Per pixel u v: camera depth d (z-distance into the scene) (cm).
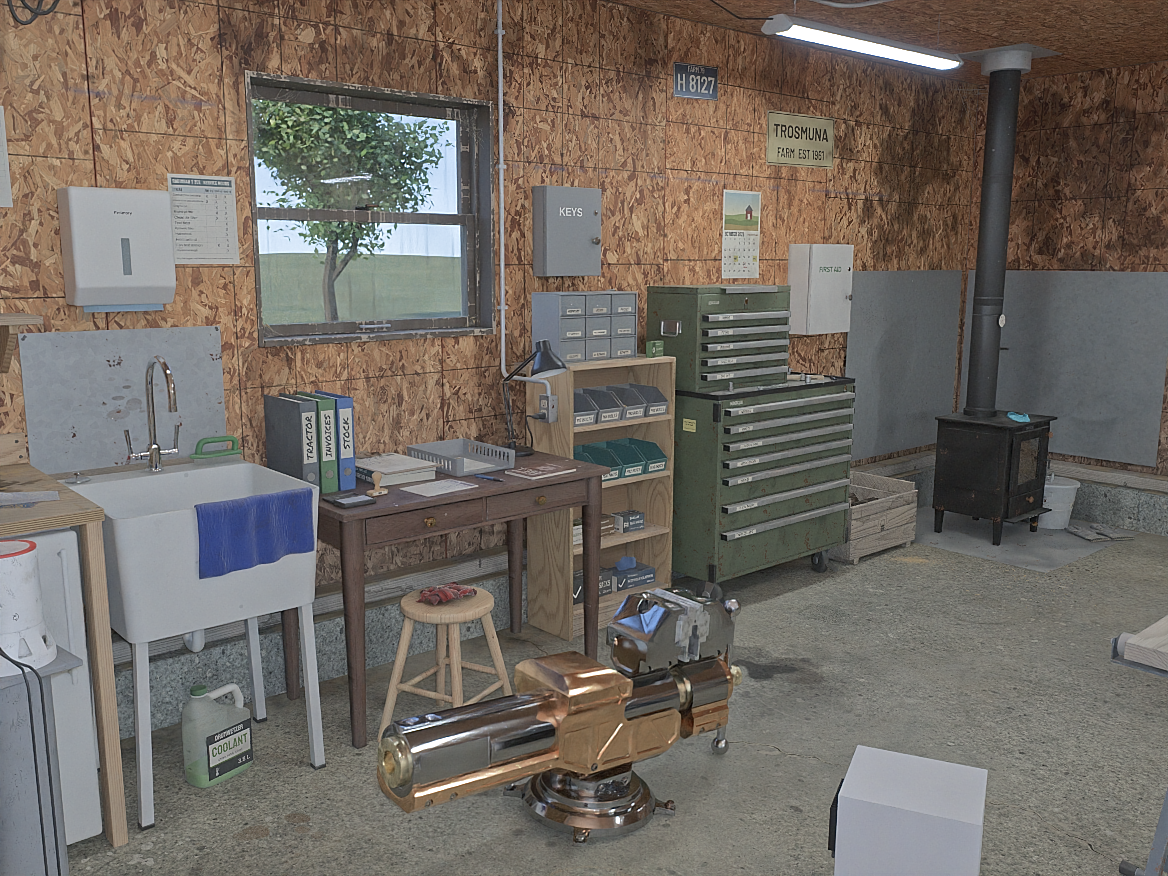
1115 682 367.3
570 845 264.1
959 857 211.6
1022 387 623.0
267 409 332.7
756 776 299.6
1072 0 421.1
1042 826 273.7
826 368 561.3
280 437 327.6
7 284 293.3
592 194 421.4
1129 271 572.1
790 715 339.8
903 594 463.1
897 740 322.4
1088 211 585.0
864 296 570.4
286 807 281.9
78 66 297.7
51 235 299.1
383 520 310.9
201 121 322.8
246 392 344.7
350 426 327.3
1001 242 540.4
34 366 300.5
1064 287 597.2
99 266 296.7
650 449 435.8
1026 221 612.4
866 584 477.2
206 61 321.3
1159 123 552.1
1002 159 532.7
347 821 275.0
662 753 313.4
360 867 254.2
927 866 214.7
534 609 420.0
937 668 379.3
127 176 310.6
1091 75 575.4
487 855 259.5
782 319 459.3
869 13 444.5
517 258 411.9
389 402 381.9
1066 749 316.8
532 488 348.9
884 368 593.7
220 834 268.6
